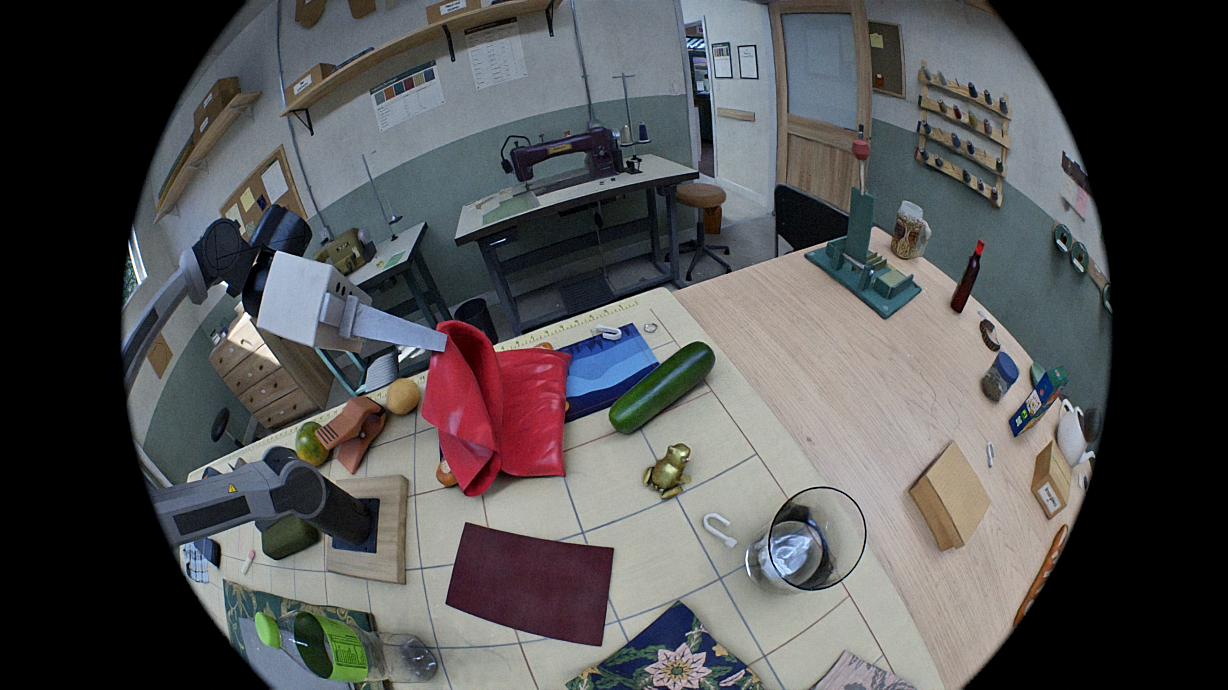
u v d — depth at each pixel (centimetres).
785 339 46.4
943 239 119.8
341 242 122.0
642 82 162.1
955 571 12.9
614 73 153.6
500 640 19.4
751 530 26.0
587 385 42.7
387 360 169.5
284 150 92.2
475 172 164.6
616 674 15.8
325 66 69.6
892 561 19.0
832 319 47.7
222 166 60.2
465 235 127.5
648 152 194.7
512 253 205.8
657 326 49.6
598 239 180.9
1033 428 16.7
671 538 27.0
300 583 18.2
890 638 11.1
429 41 101.9
